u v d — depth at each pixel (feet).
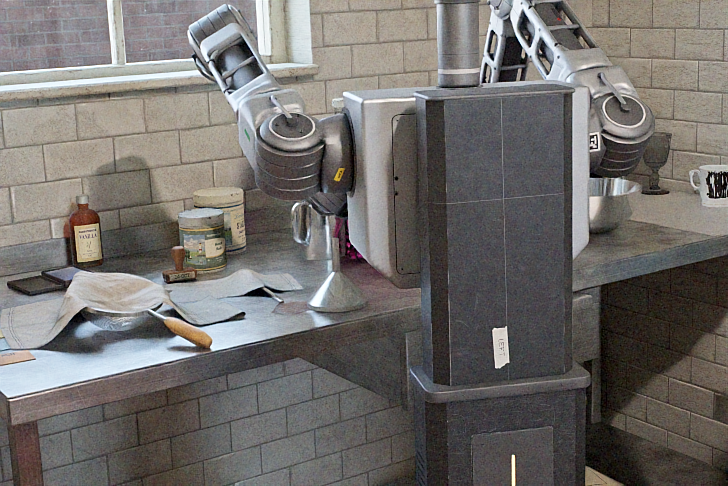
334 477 9.533
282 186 5.376
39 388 5.449
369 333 6.455
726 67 9.218
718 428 9.851
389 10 9.120
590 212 8.046
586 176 5.383
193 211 7.658
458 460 5.073
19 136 7.632
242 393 8.909
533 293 5.036
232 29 6.102
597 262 7.423
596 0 10.270
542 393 5.086
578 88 5.292
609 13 10.173
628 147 5.582
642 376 10.501
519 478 5.141
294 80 8.732
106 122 7.954
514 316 5.040
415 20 9.268
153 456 8.563
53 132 7.757
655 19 9.745
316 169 5.370
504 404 5.061
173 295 6.978
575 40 6.044
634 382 10.596
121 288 6.411
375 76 9.144
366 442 9.670
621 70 5.812
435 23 9.381
